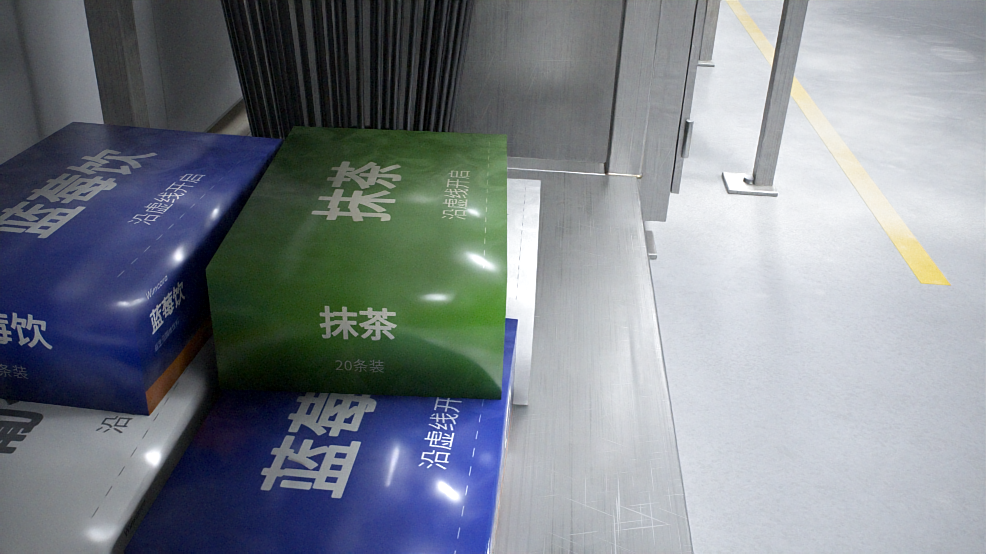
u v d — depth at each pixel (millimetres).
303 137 656
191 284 525
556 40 1151
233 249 498
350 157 624
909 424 969
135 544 407
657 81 1164
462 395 512
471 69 1177
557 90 1181
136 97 1039
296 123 839
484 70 1176
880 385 1031
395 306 486
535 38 1152
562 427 615
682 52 1145
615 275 810
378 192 573
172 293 502
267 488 442
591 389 655
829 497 863
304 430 482
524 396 633
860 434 950
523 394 632
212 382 535
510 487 561
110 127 659
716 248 1325
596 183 997
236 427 482
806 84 2098
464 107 1201
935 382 1041
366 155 629
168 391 508
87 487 438
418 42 1167
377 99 825
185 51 1462
